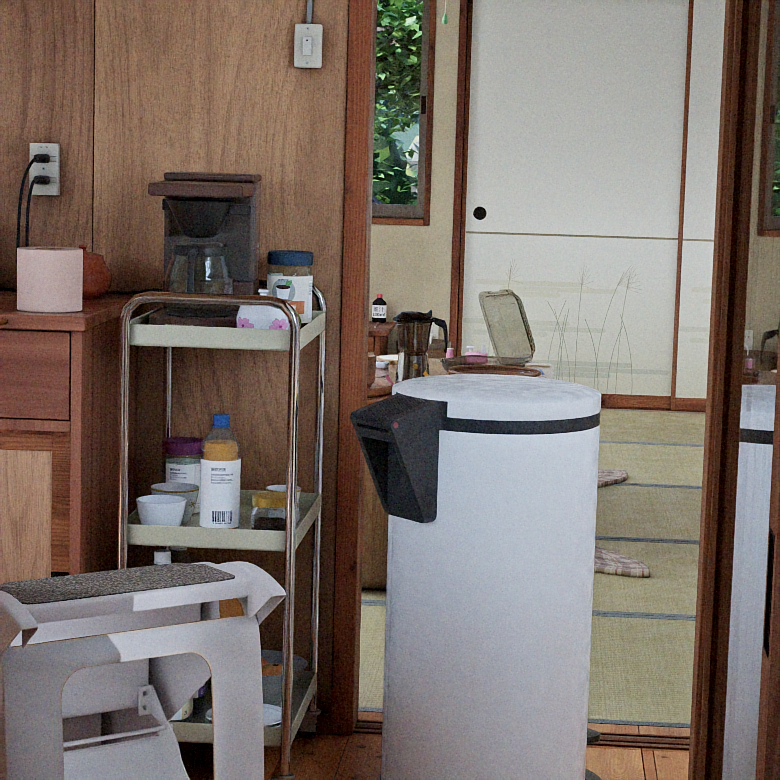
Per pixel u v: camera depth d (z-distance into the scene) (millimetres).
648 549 5491
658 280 8271
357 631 3753
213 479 3334
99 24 3610
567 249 8286
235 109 3609
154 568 2806
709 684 1729
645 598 4907
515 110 8233
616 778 3524
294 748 3643
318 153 3606
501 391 3241
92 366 3310
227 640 2760
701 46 8107
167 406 3646
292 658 3304
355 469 3666
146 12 3600
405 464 3180
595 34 8170
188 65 3606
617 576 5143
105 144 3635
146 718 3073
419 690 3283
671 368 8311
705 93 8129
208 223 3381
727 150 1678
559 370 8350
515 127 8242
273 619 3719
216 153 3621
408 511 3243
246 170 3620
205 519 3349
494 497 3199
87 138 3637
